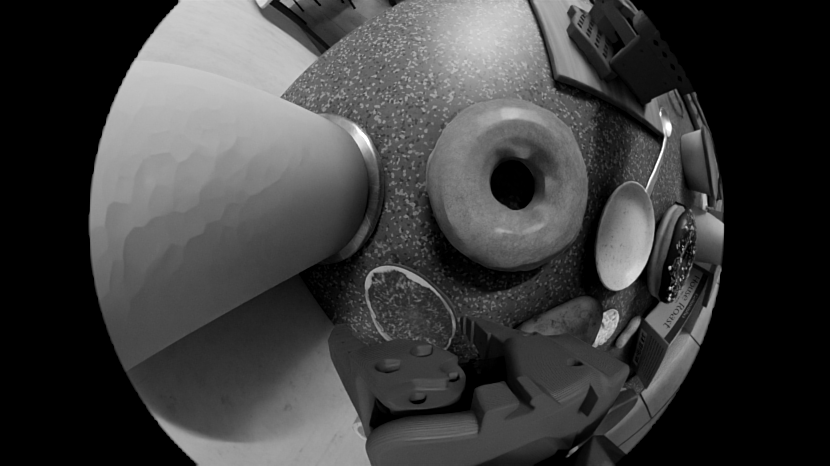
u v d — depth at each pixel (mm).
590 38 51
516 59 99
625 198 88
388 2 835
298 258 80
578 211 79
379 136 134
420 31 110
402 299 123
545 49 88
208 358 58
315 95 140
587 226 107
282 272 74
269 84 281
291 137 62
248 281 52
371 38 120
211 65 128
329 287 167
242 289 51
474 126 87
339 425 102
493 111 83
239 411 50
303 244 78
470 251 99
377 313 130
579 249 111
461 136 89
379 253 149
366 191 126
